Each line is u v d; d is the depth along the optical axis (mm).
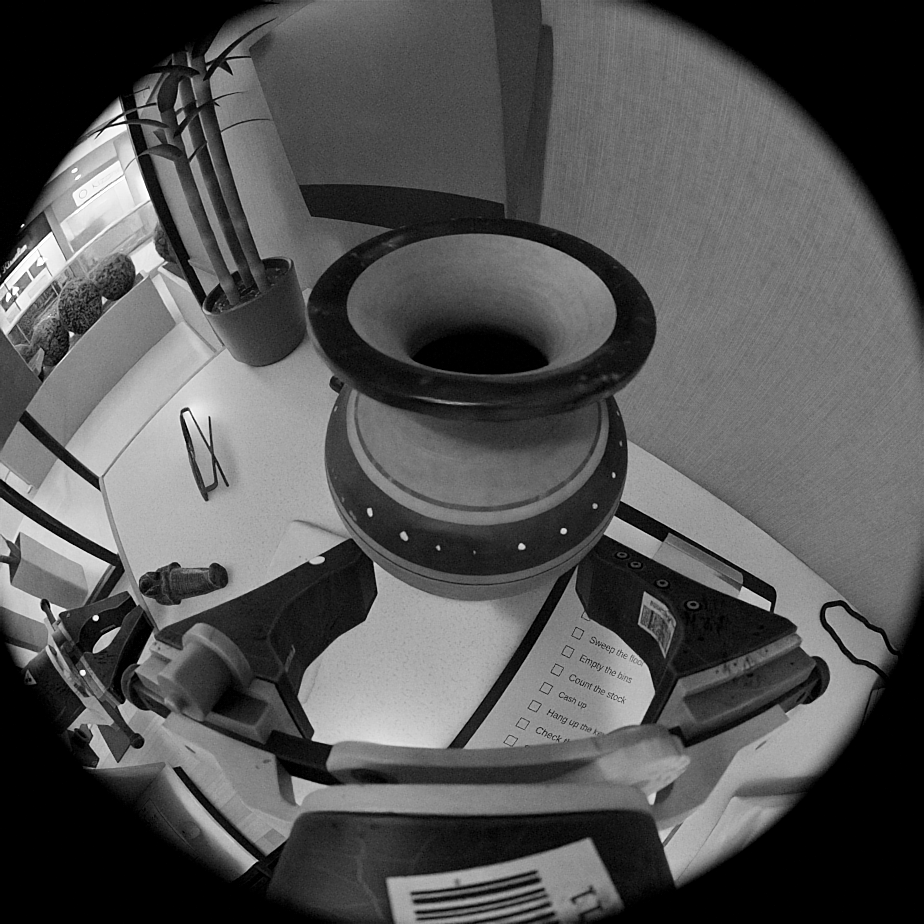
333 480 102
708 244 143
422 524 86
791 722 132
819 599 194
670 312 197
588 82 104
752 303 147
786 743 120
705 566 222
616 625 98
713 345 189
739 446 223
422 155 158
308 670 195
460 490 86
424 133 142
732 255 136
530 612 231
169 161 410
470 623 229
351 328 64
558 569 94
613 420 102
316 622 93
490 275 92
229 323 300
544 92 123
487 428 81
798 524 211
